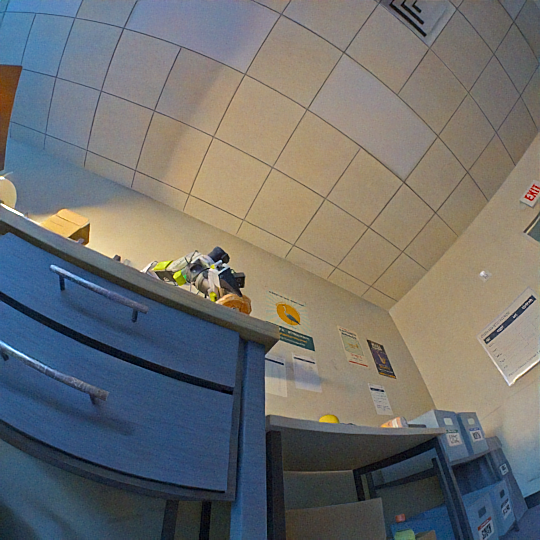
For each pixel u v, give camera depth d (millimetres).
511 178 1892
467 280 2196
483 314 1892
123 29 1158
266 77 1547
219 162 1974
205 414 303
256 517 228
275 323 1728
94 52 1226
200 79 1526
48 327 270
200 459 250
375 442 654
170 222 1996
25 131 1502
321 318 2109
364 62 1442
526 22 795
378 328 2590
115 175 1958
